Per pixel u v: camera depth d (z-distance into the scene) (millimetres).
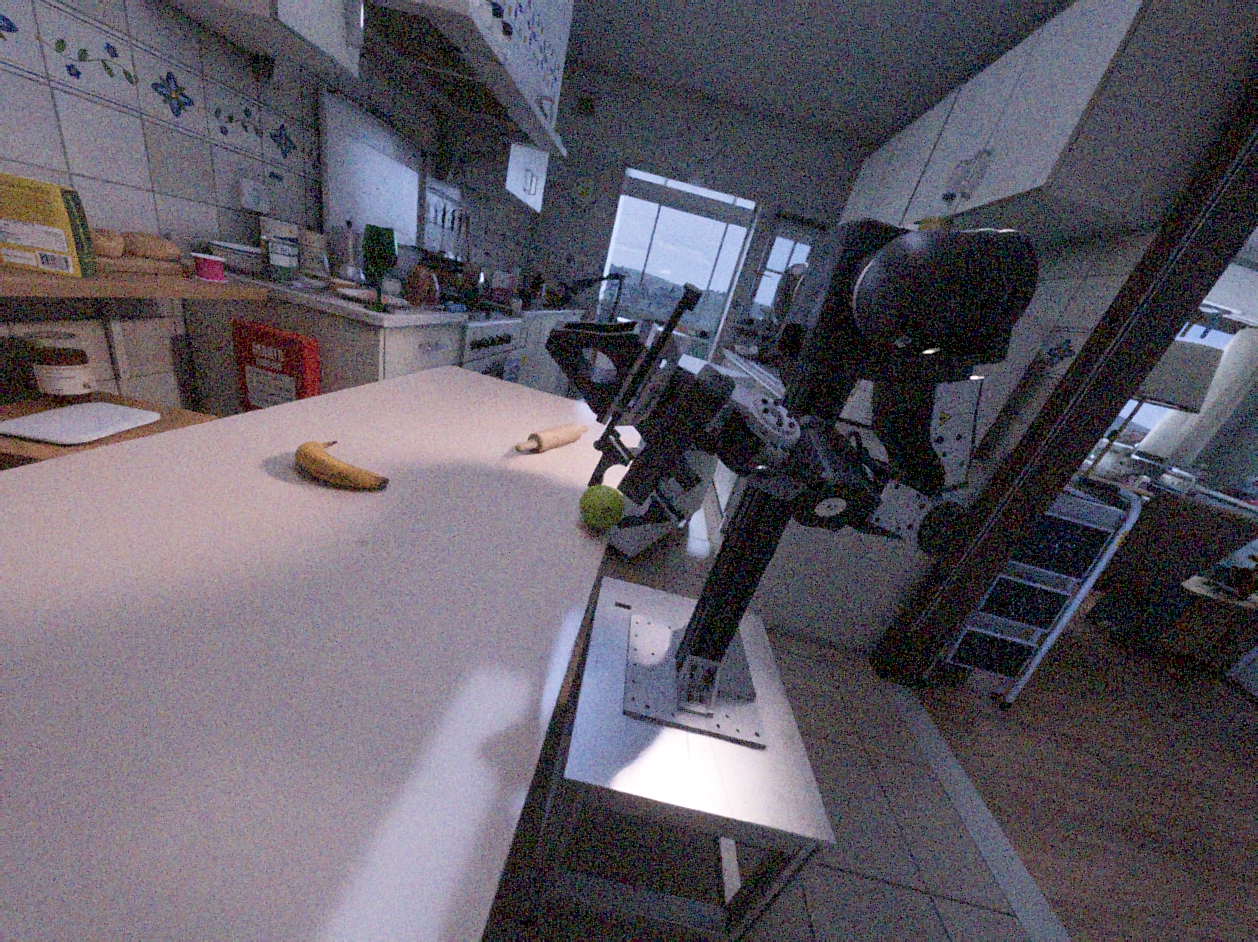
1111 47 924
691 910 699
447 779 265
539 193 2456
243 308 1056
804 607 1561
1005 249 307
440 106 1812
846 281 434
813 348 457
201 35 956
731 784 594
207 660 294
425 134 1812
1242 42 880
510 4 1257
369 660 325
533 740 301
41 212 619
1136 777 1392
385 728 283
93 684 262
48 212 622
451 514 534
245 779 239
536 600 432
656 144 3070
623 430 1054
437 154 1932
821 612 1560
